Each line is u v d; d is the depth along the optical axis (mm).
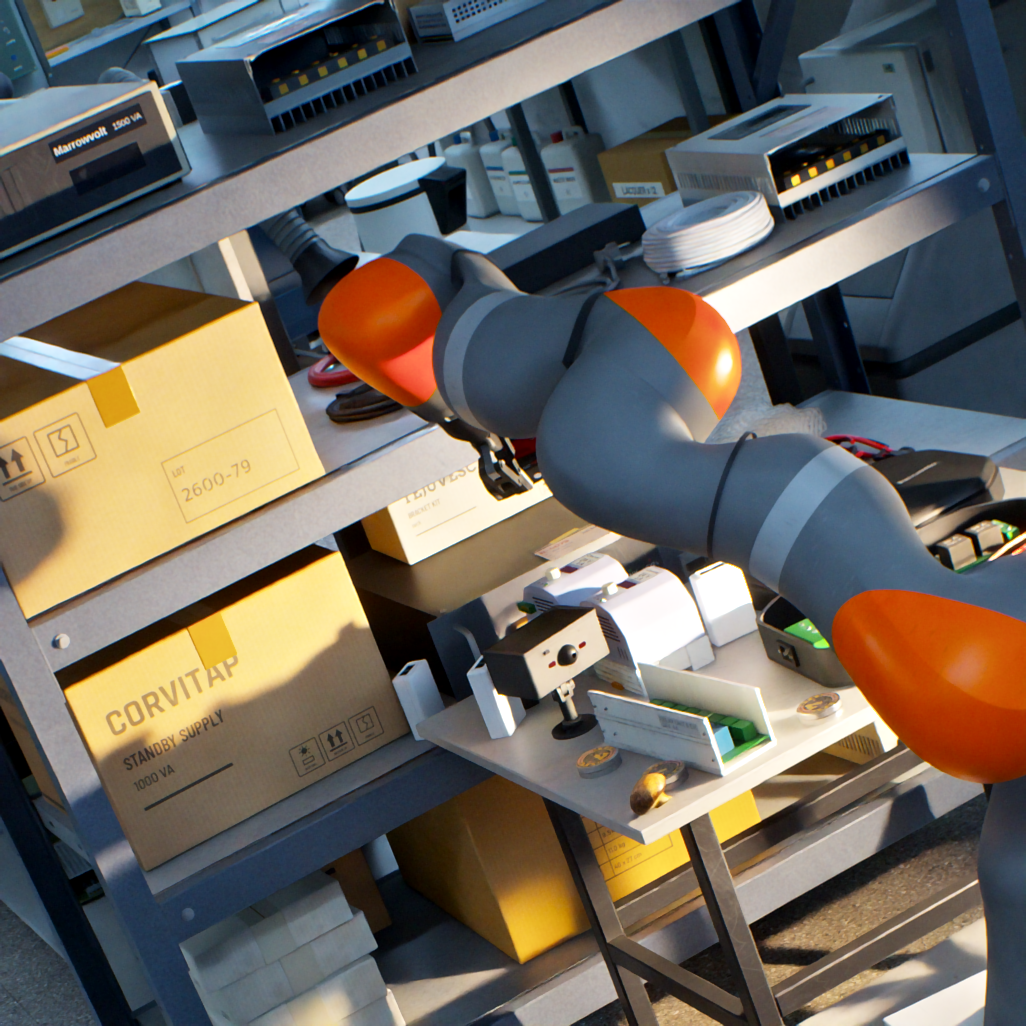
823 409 4073
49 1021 4818
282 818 3394
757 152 3517
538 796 3582
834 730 2881
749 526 2335
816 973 3074
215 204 3077
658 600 3130
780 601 3136
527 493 3696
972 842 4145
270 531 3218
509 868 3599
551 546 3517
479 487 3666
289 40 3486
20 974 5060
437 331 2574
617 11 3205
